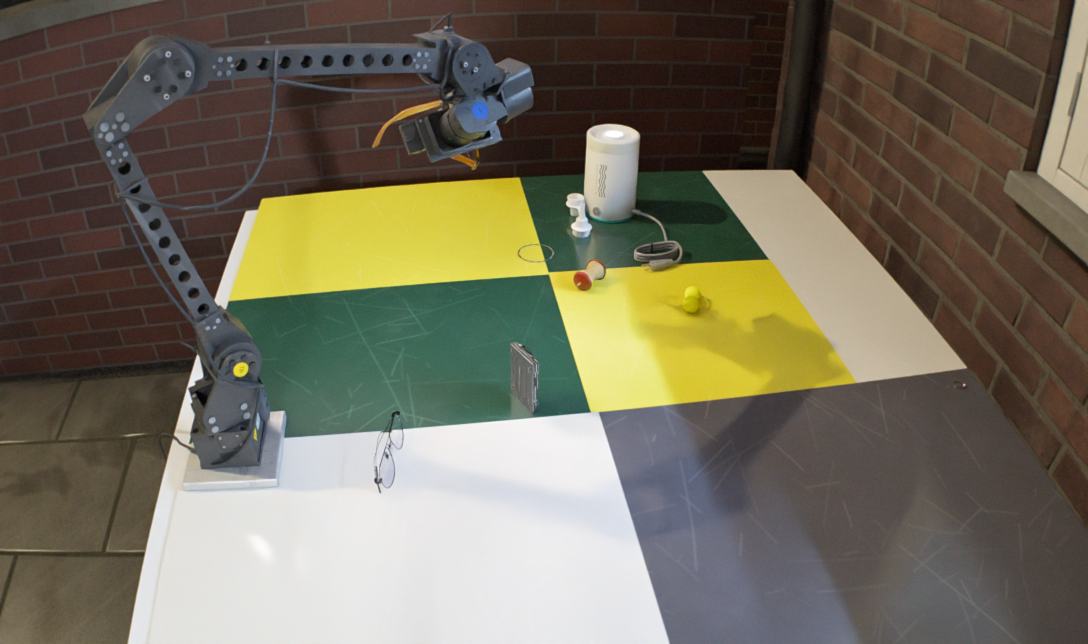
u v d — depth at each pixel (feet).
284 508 3.182
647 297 4.530
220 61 2.456
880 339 4.237
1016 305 3.902
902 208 5.033
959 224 4.394
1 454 6.575
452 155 3.602
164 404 7.346
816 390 3.868
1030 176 3.622
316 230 5.149
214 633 2.637
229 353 3.040
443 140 3.554
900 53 4.731
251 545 3.005
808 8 5.513
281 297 4.486
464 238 5.056
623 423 3.666
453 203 5.462
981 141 4.031
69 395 7.385
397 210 5.376
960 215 4.370
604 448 3.530
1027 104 3.541
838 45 5.552
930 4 4.248
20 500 6.111
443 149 3.578
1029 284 3.761
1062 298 3.484
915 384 3.907
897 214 5.119
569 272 4.735
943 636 2.626
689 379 3.933
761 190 5.769
